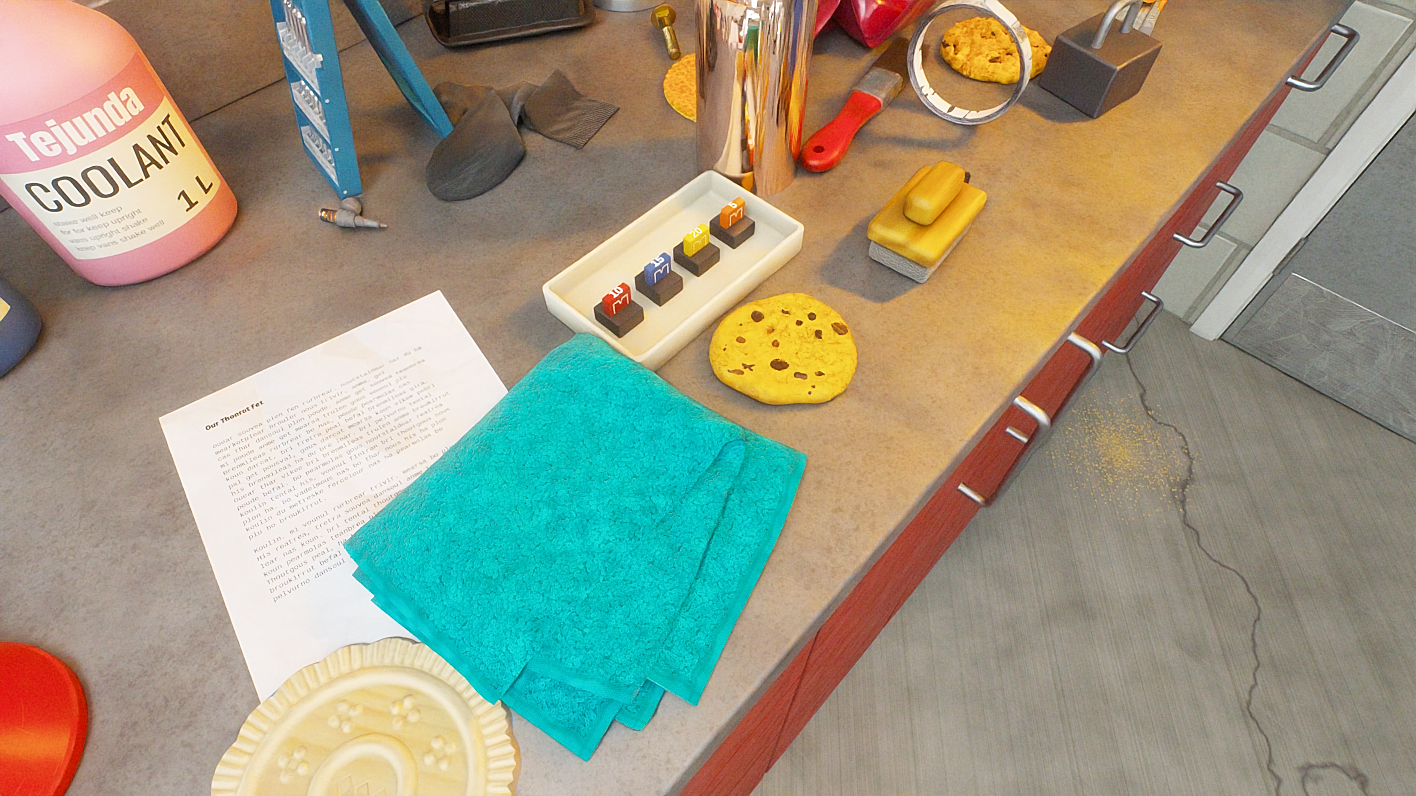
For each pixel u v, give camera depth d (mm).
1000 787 1162
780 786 1161
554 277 489
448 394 464
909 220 503
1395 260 1336
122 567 401
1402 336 1400
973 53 649
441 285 514
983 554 1374
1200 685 1248
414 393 464
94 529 413
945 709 1225
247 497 424
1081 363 1109
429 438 446
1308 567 1363
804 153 575
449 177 570
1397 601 1329
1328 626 1304
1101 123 617
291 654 376
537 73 651
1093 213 557
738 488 411
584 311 497
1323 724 1215
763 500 408
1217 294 1578
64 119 423
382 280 516
